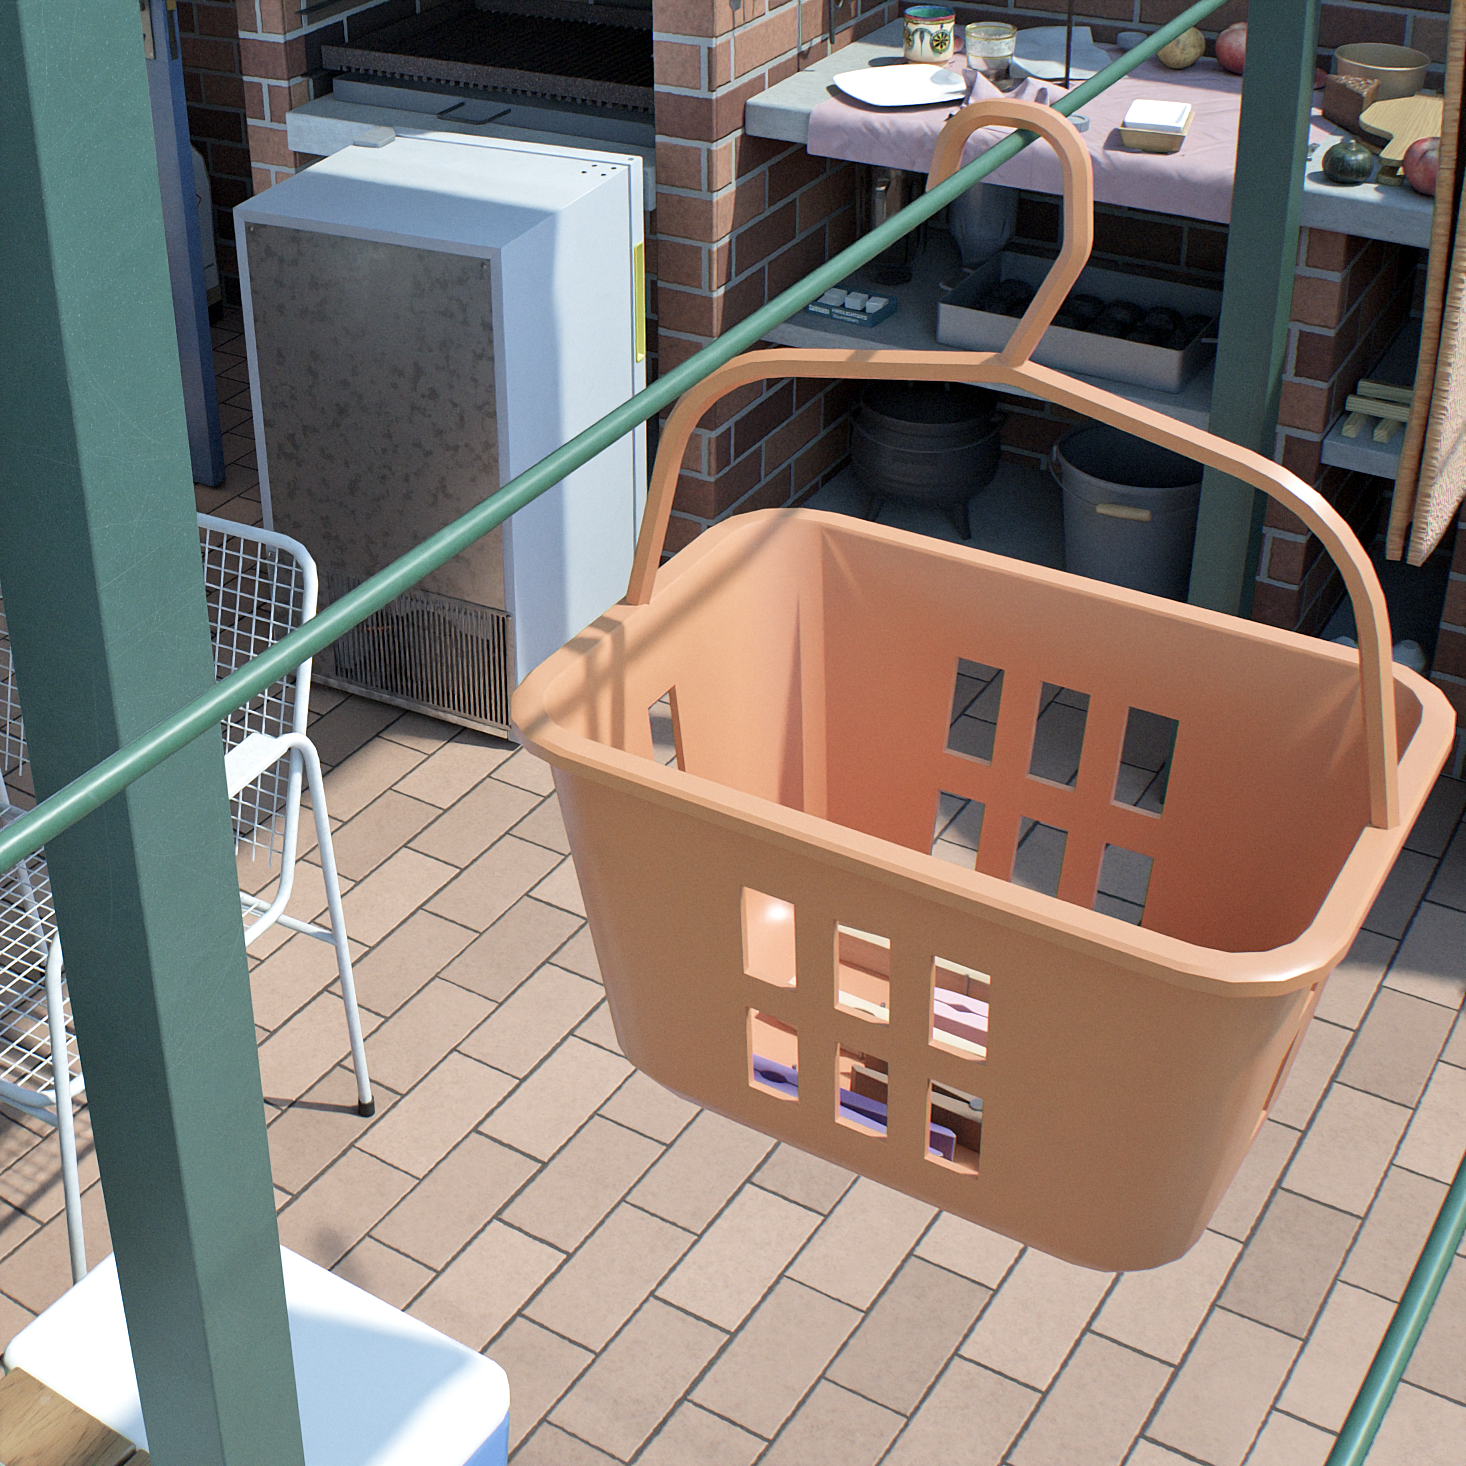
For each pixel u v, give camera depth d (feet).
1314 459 10.028
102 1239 8.492
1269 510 10.294
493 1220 8.372
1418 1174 7.899
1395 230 9.231
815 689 1.952
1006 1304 7.657
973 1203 1.608
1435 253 2.781
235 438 15.161
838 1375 7.474
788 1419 7.328
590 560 11.527
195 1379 4.382
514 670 11.096
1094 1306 7.585
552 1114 8.874
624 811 1.642
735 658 1.931
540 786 11.018
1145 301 11.447
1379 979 8.936
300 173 11.337
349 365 10.918
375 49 13.283
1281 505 10.239
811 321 11.883
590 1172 8.548
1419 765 1.479
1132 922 9.514
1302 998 1.457
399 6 13.628
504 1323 7.890
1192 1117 1.425
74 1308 6.656
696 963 1.681
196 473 14.497
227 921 3.979
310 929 8.560
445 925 10.084
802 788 1.988
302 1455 4.708
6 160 3.210
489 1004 9.546
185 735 0.862
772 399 12.396
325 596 11.702
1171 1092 1.415
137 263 3.373
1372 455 9.878
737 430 12.138
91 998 4.020
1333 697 1.625
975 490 12.196
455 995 9.626
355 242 10.562
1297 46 8.400
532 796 10.946
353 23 13.316
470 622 11.181
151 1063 3.973
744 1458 7.202
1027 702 1.812
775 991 1.635
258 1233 4.328
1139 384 10.721
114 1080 4.088
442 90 12.997
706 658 1.892
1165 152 9.971
